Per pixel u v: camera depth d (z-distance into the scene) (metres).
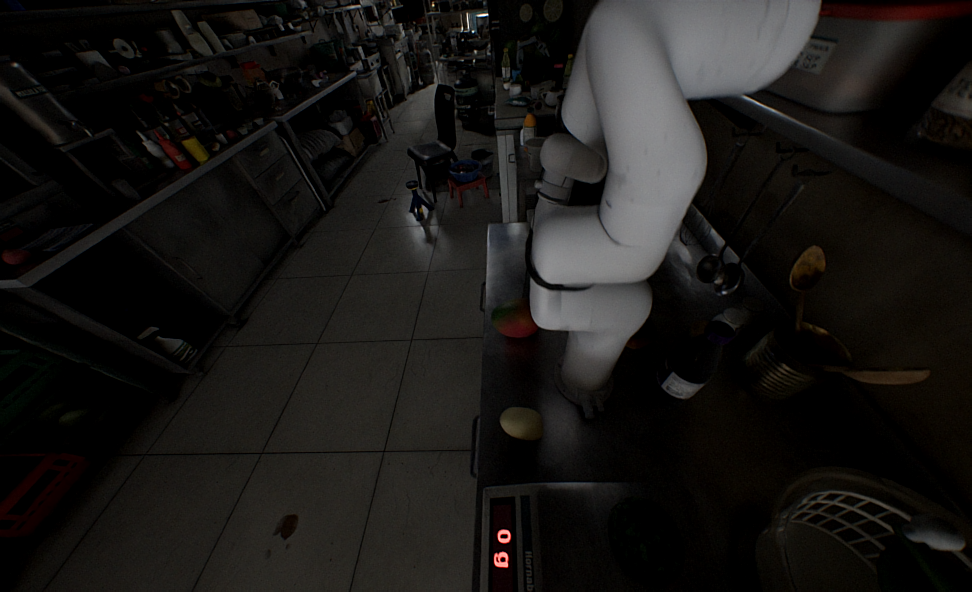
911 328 0.439
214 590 1.044
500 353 0.680
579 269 0.322
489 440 0.552
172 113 2.037
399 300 1.963
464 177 2.590
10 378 1.142
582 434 0.548
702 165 0.242
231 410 1.509
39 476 1.137
